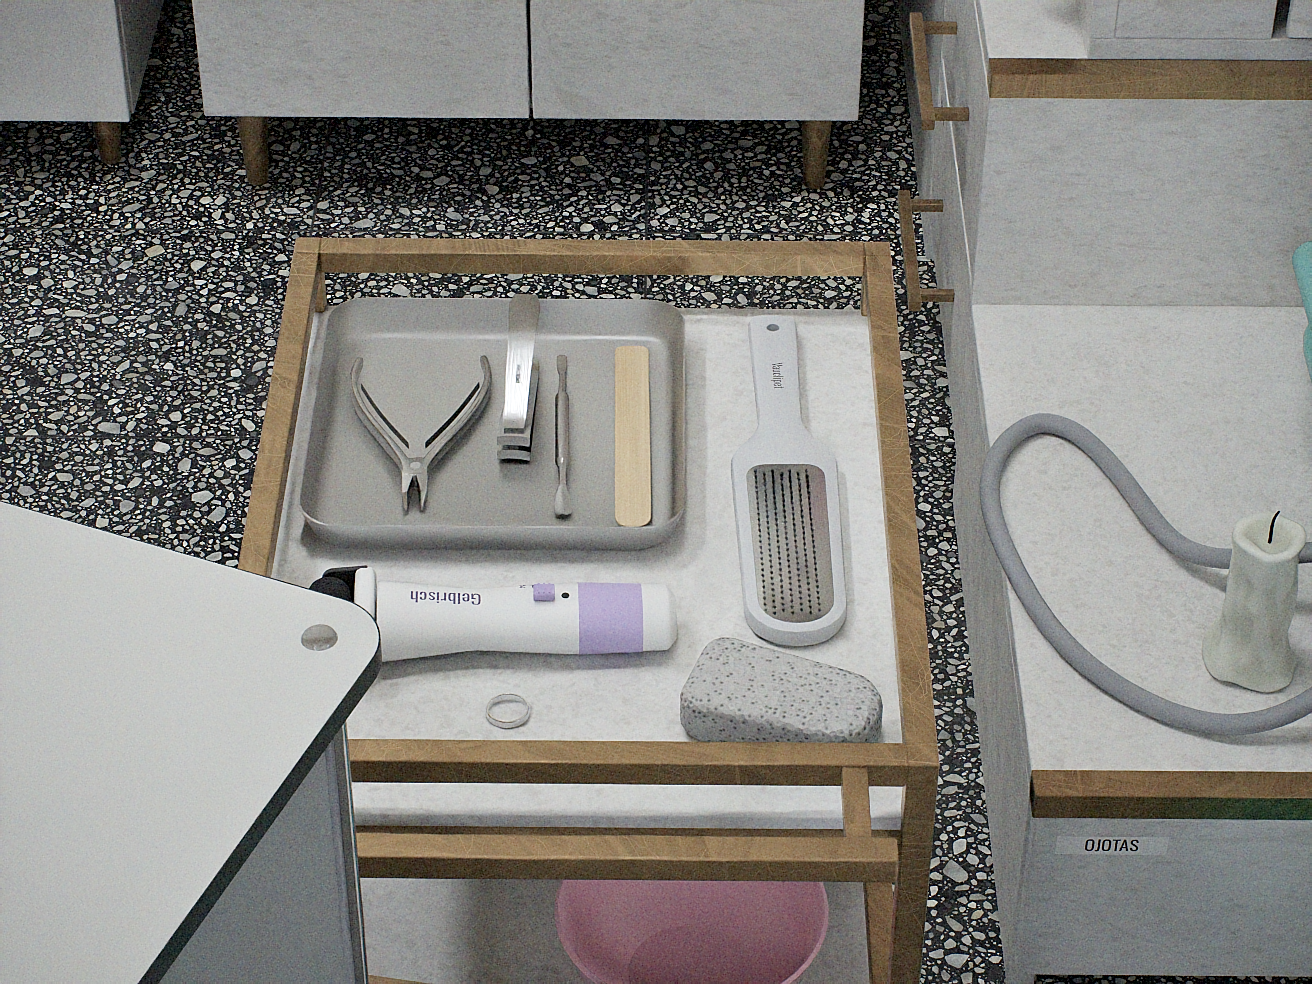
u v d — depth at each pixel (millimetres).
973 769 2139
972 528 2219
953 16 2396
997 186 2175
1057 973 1942
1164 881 1886
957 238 2350
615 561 1457
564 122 2807
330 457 1514
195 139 2781
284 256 2634
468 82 2599
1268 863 1875
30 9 2590
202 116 2812
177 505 2366
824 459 1501
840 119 2620
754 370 1561
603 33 2567
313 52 2581
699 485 1503
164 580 965
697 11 2552
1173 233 2200
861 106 2831
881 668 1398
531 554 1460
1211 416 2135
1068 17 2177
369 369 1573
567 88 2602
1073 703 1902
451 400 1553
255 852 937
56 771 897
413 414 1543
